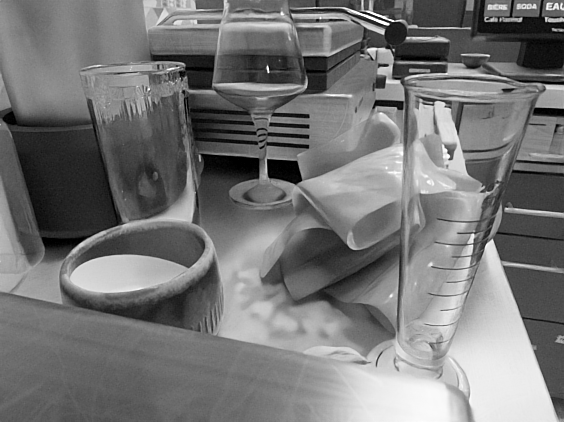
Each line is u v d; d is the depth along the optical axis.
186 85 0.271
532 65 0.929
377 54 1.190
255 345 0.100
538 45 0.911
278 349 0.098
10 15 0.294
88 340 0.100
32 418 0.080
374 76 0.725
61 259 0.327
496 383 0.212
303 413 0.081
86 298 0.192
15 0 0.289
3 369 0.091
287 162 0.541
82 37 0.310
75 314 0.109
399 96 0.869
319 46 0.446
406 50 0.888
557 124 0.845
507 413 0.195
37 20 0.295
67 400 0.084
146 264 0.276
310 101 0.454
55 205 0.328
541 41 0.856
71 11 0.300
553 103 0.796
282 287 0.289
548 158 0.853
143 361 0.094
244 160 0.550
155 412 0.081
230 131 0.496
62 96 0.322
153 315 0.197
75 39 0.308
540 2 0.828
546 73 0.824
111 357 0.095
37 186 0.321
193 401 0.084
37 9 0.292
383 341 0.241
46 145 0.310
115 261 0.262
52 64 0.311
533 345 1.035
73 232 0.339
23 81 0.318
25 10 0.292
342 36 0.514
